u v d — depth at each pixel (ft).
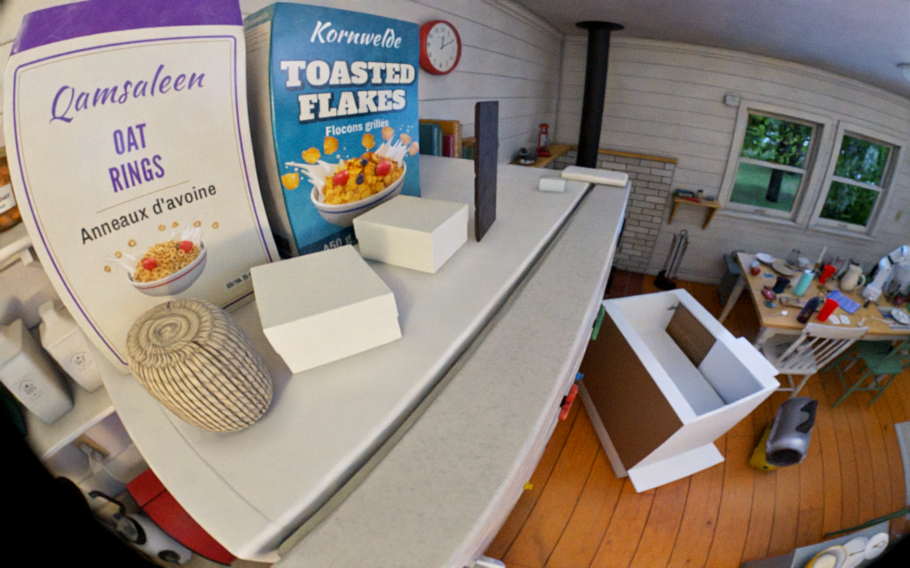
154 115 0.411
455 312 0.802
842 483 1.834
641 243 9.800
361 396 0.508
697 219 8.960
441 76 4.012
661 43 7.466
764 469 2.911
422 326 0.739
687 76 7.605
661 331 5.479
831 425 3.427
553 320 0.794
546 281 0.971
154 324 0.311
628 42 7.776
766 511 2.053
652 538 2.193
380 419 0.461
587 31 7.564
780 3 2.900
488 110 1.089
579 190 1.862
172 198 0.493
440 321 0.763
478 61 4.739
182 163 0.504
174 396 0.242
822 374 4.972
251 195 0.700
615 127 8.881
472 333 0.754
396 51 1.044
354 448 0.386
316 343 0.546
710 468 3.416
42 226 0.187
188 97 0.476
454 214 1.047
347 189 1.023
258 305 0.522
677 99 7.953
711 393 3.875
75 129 0.242
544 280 0.976
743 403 2.770
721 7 3.821
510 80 5.965
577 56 8.453
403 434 0.469
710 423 2.843
